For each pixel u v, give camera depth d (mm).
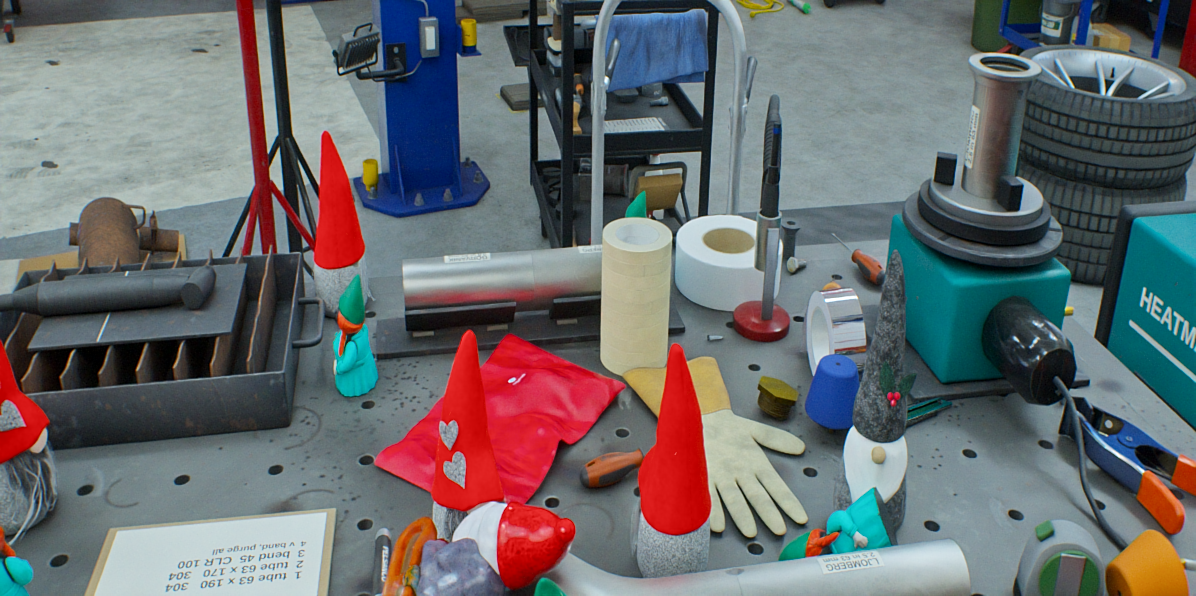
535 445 1163
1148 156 3572
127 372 1247
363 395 1264
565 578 920
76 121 4825
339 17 6419
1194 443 1233
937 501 1131
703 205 3190
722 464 1152
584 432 1208
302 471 1141
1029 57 3935
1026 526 1101
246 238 3061
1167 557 966
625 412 1251
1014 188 1253
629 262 1261
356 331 1244
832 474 1164
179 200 4140
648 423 1233
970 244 1269
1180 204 1638
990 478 1167
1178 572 960
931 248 1323
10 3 6469
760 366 1346
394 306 1445
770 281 1385
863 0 7149
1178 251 1521
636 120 3288
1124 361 1645
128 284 1231
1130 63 3976
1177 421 1270
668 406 946
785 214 4181
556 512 1097
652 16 2875
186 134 4730
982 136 1276
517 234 3975
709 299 1461
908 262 1367
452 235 3951
